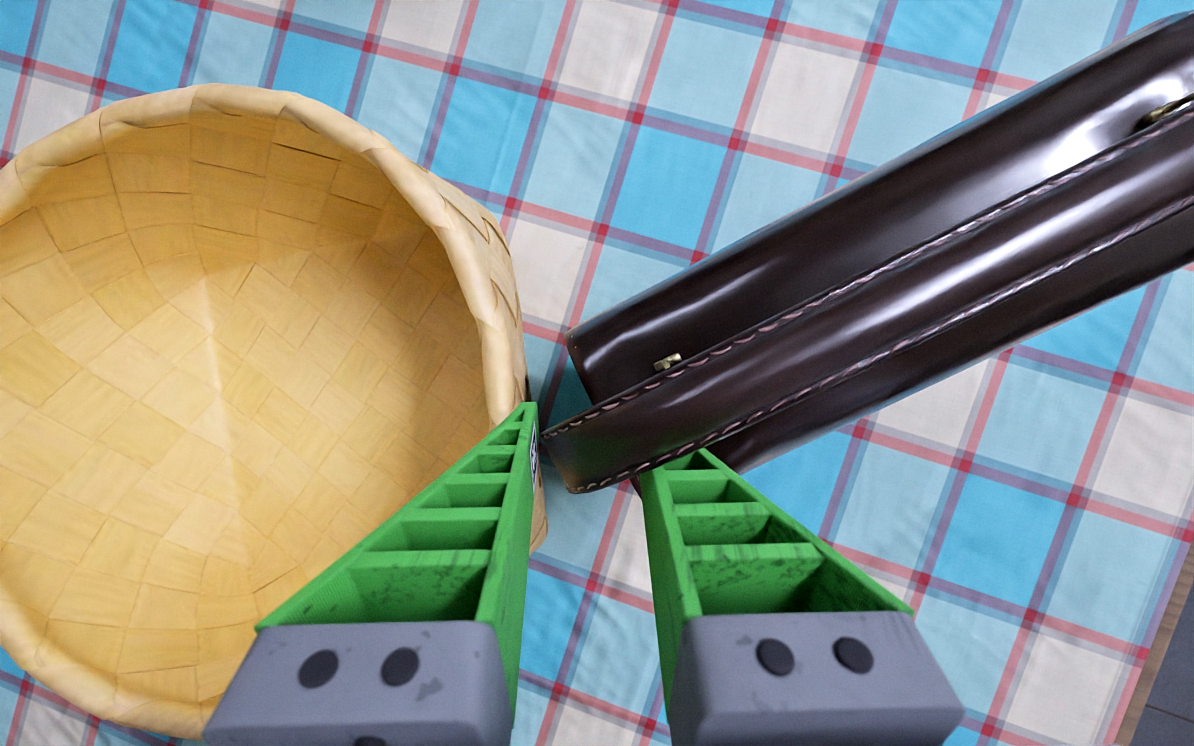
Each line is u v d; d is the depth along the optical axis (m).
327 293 0.287
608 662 0.276
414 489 0.284
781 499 0.264
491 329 0.168
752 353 0.088
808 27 0.258
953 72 0.251
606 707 0.277
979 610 0.255
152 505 0.262
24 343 0.222
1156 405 0.244
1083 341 0.247
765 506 0.088
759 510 0.088
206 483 0.285
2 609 0.192
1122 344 0.245
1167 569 0.245
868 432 0.259
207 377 0.291
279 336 0.291
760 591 0.082
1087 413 0.247
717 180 0.264
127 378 0.260
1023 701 0.253
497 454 0.105
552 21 0.272
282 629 0.065
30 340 0.224
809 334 0.086
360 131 0.170
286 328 0.290
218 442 0.291
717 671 0.061
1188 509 0.243
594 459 0.101
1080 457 0.248
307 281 0.288
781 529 0.085
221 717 0.057
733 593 0.082
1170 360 0.243
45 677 0.187
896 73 0.254
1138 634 0.247
